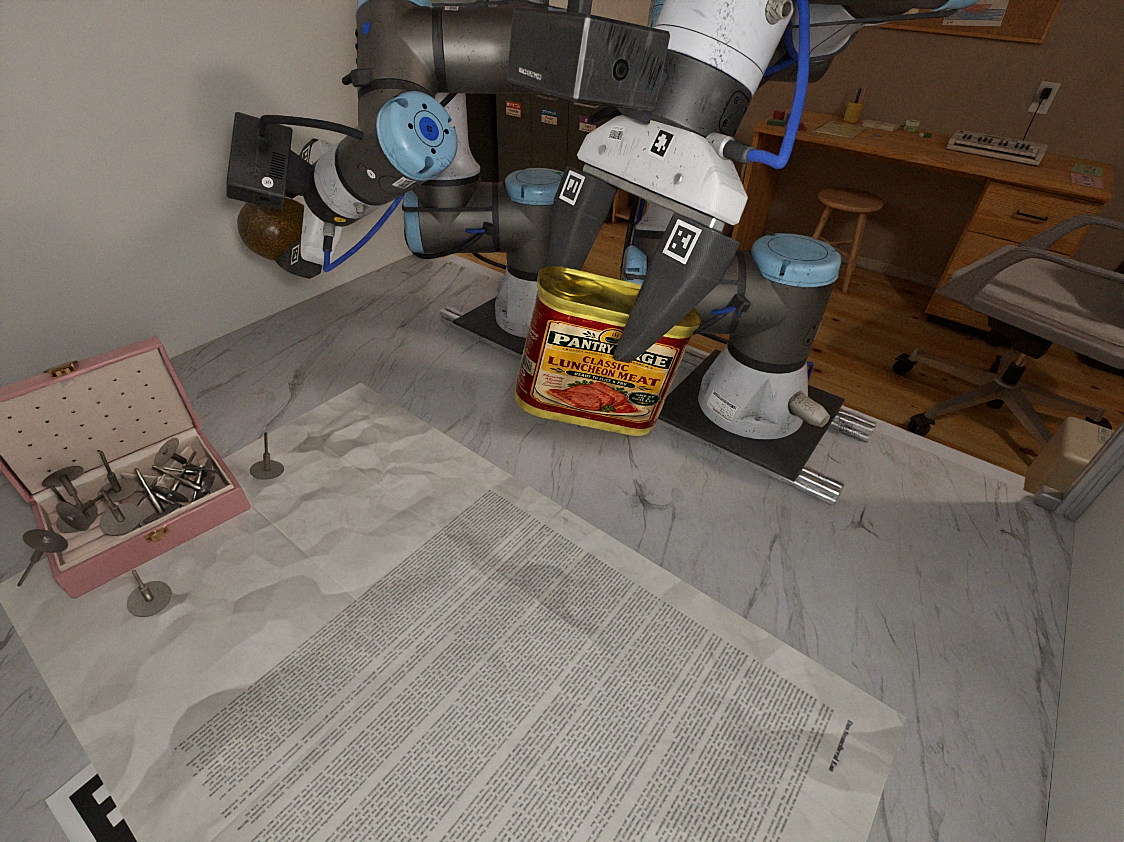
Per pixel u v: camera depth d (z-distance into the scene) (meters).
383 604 0.528
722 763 0.430
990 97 2.535
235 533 0.586
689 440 0.710
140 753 0.427
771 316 0.594
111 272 0.721
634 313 0.323
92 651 0.486
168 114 0.700
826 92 2.915
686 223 0.294
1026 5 2.315
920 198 2.889
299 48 0.790
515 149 3.758
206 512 0.576
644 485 0.650
